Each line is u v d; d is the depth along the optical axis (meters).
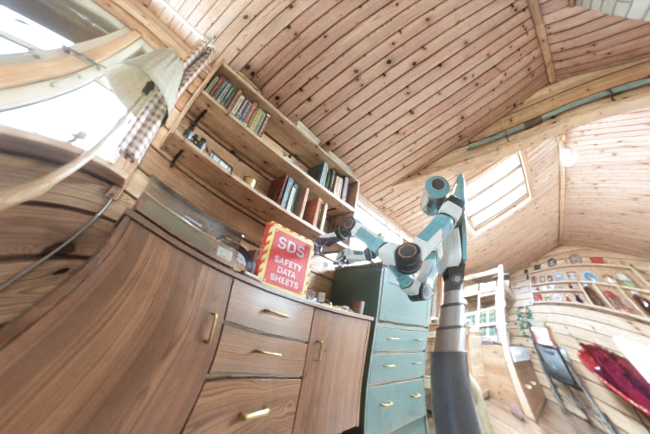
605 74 1.472
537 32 1.481
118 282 0.529
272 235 1.144
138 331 0.530
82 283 0.494
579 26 1.357
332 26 1.475
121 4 1.088
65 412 0.467
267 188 1.629
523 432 1.952
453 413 0.706
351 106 1.821
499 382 2.512
